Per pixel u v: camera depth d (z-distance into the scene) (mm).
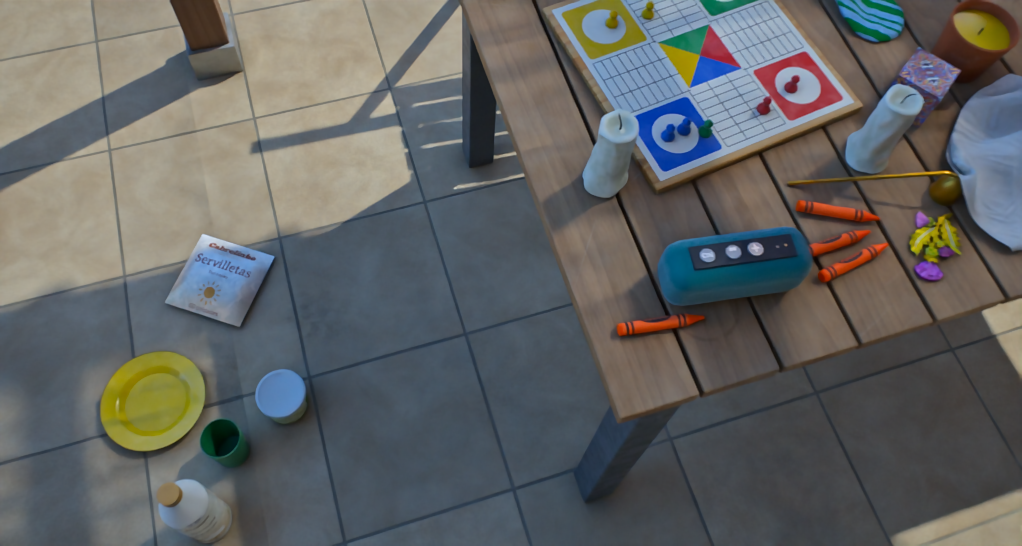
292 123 1932
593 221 996
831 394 1694
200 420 1606
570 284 957
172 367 1636
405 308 1734
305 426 1610
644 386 905
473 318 1731
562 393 1666
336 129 1931
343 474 1572
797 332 943
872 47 1144
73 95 1938
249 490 1550
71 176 1838
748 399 1680
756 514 1576
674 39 1117
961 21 1092
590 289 955
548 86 1086
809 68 1105
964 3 1087
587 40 1109
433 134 1938
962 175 1000
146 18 2053
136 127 1906
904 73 1047
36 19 2035
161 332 1683
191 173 1857
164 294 1721
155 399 1615
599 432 1298
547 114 1065
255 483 1557
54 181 1830
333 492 1556
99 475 1549
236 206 1825
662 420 1115
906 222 1017
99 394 1619
